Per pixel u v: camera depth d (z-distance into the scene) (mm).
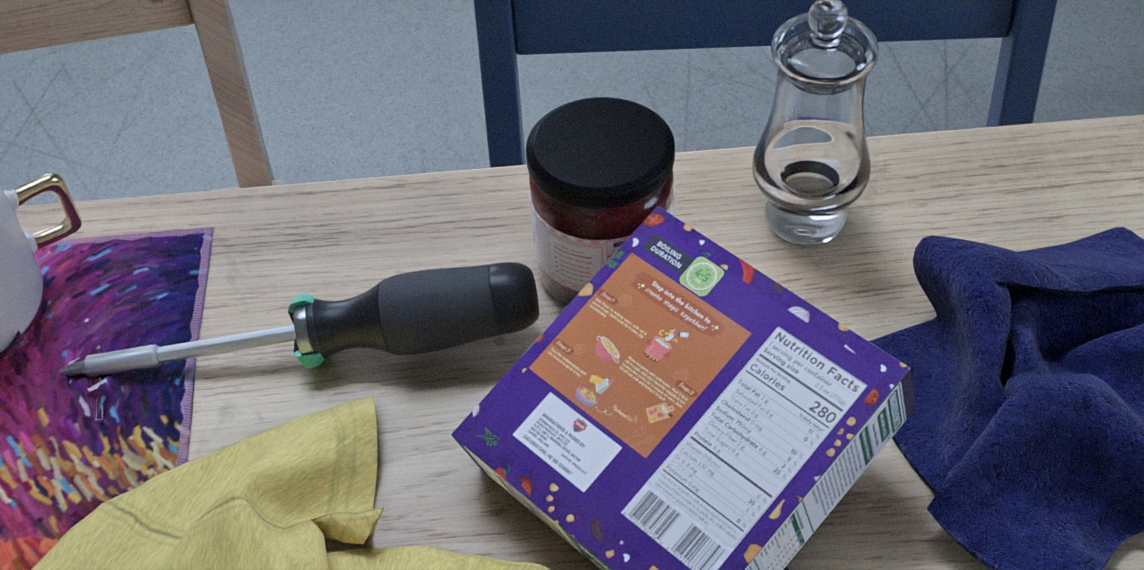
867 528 565
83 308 663
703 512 518
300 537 549
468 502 581
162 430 612
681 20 1001
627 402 548
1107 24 1973
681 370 548
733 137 1846
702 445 531
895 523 566
